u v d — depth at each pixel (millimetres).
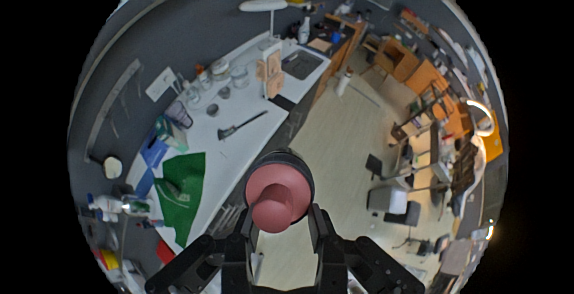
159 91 393
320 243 71
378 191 1205
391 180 1457
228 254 53
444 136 763
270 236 1173
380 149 1587
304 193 109
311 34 1012
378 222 1271
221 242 65
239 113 561
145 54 228
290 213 78
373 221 1275
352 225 1255
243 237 67
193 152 488
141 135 398
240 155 503
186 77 504
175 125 465
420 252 865
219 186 457
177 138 410
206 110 521
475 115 931
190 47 411
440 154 677
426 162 1613
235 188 593
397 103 1952
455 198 791
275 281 994
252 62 680
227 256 52
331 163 1469
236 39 615
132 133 339
